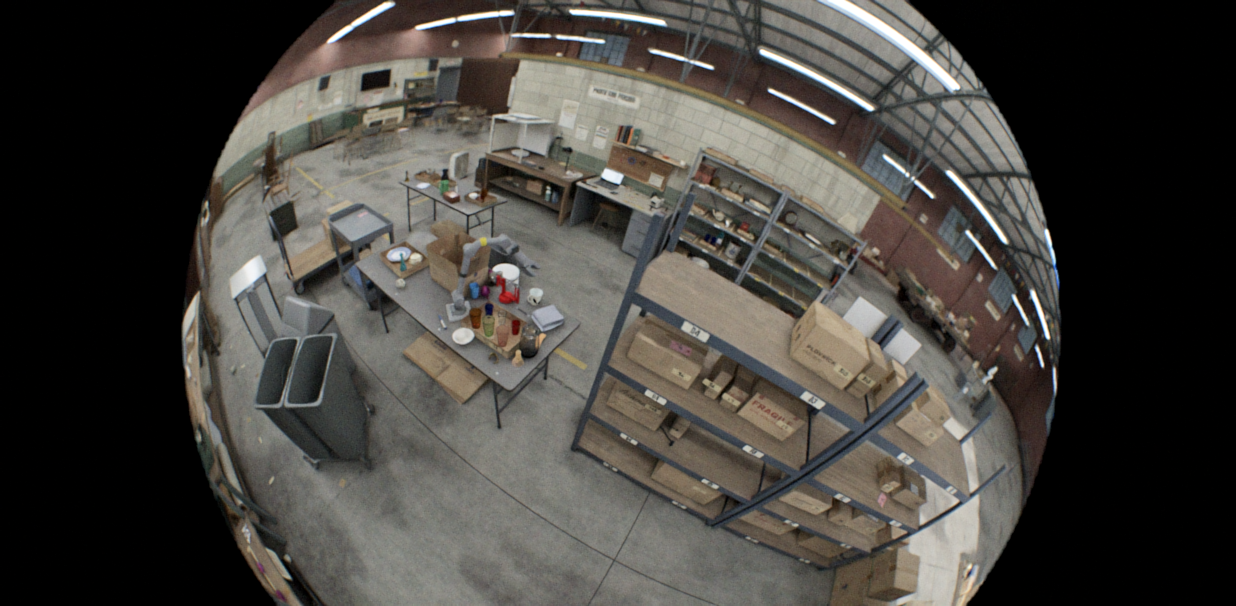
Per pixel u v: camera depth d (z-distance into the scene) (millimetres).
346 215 2285
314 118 4986
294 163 4659
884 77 4752
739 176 3830
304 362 1235
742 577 1808
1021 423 6418
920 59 1021
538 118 4255
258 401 892
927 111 4512
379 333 2435
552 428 2365
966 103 2469
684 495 2095
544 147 4710
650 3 7023
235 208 2759
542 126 4496
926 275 9235
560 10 8798
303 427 1162
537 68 3986
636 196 4388
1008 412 7493
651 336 1559
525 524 1789
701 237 4456
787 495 1670
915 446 1066
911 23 1638
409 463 1797
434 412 2136
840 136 8550
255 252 2392
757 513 1906
